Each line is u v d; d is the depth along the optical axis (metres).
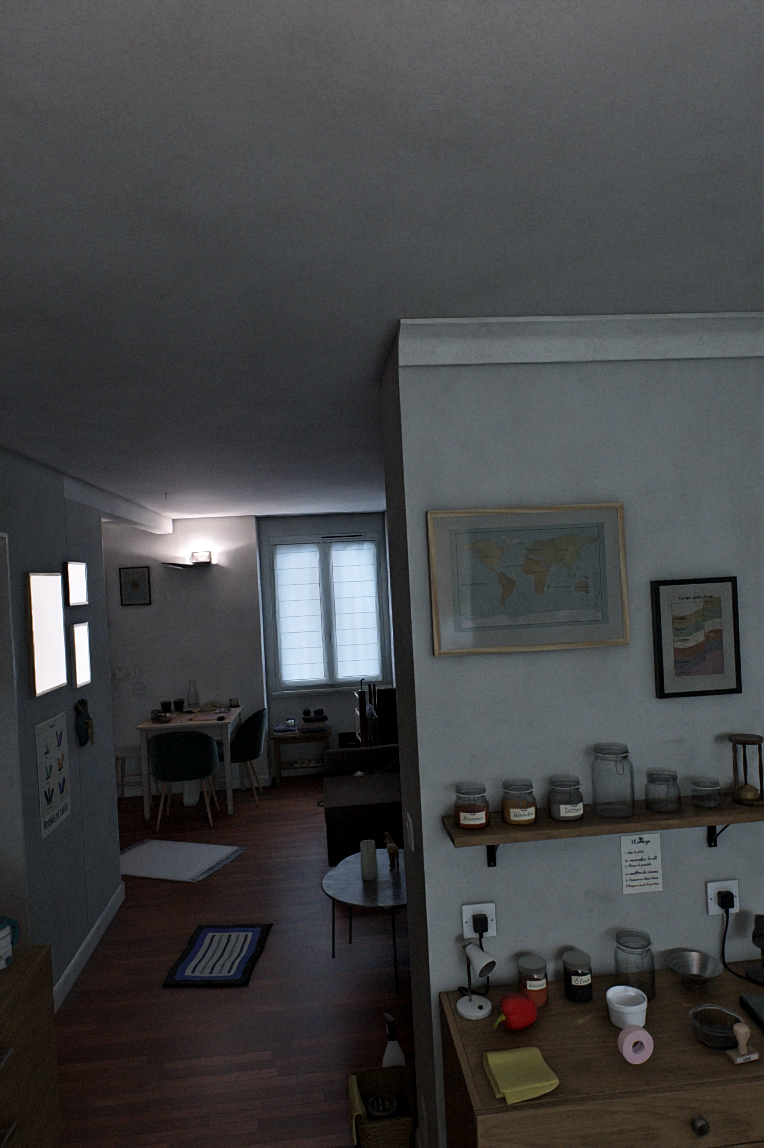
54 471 3.743
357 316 1.773
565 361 1.921
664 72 0.945
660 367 1.954
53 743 3.521
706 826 1.969
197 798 6.425
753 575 1.979
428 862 1.901
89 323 1.727
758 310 1.881
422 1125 2.281
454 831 1.779
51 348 1.889
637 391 1.948
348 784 5.212
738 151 1.139
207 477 4.305
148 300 1.607
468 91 0.963
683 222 1.368
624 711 1.948
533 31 0.861
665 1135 1.499
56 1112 2.119
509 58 0.904
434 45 0.875
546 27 0.856
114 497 4.856
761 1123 1.517
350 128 1.029
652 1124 1.496
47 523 3.606
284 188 1.177
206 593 6.839
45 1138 2.031
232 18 0.817
